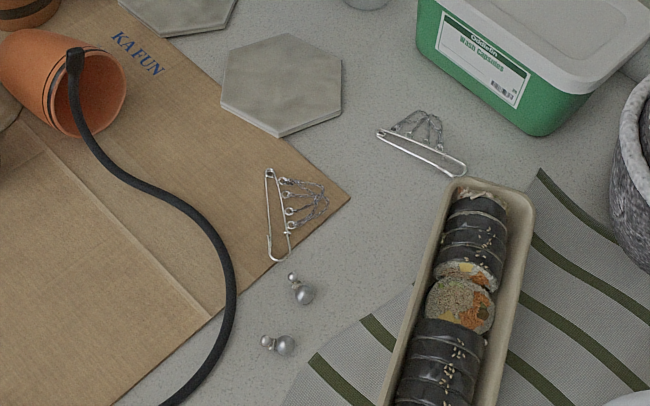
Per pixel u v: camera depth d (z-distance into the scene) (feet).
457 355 1.366
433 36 1.910
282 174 1.755
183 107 1.854
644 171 1.397
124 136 1.791
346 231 1.691
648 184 1.382
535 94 1.733
